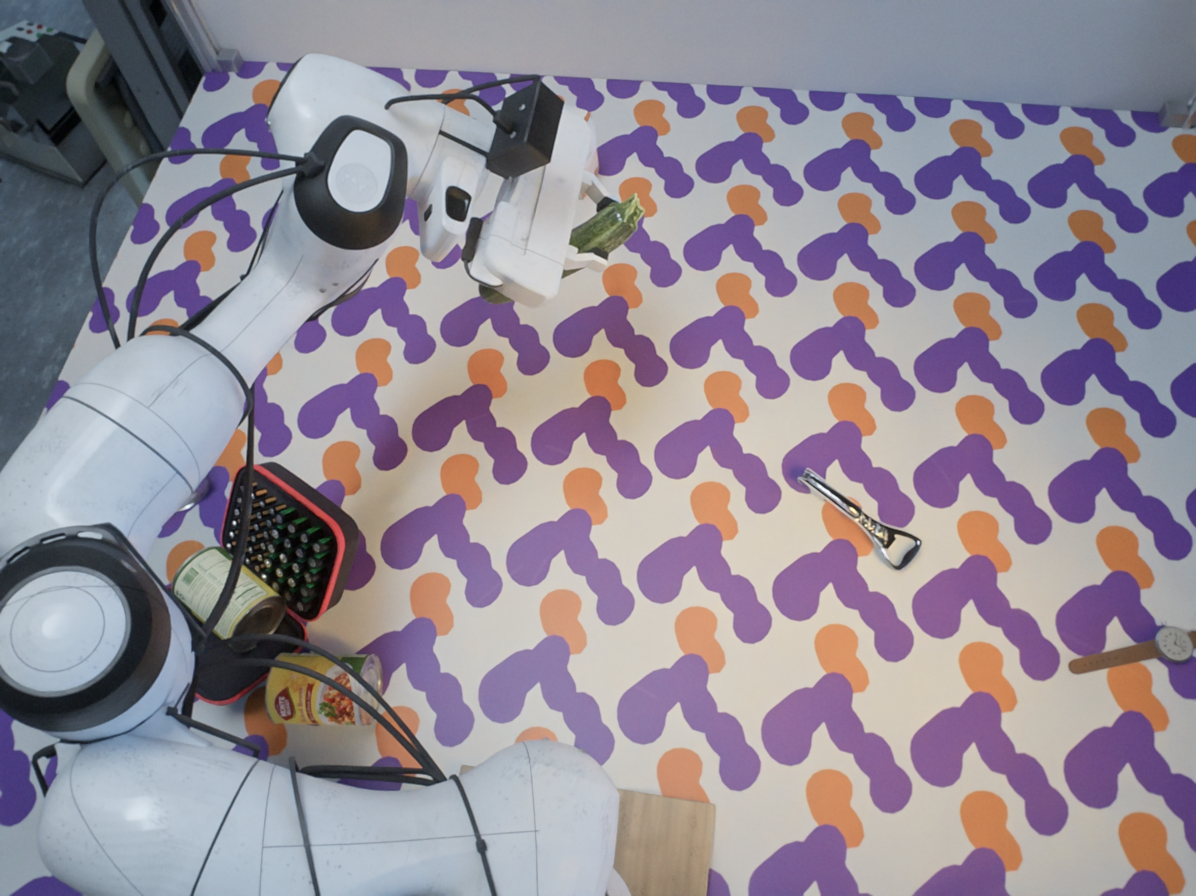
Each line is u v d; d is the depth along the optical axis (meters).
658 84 1.434
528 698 1.022
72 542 0.560
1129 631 1.008
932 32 1.282
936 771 0.958
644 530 1.102
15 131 2.249
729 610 1.051
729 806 0.957
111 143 1.856
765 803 0.956
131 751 0.569
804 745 0.979
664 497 1.119
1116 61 1.275
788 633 1.034
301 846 0.555
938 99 1.380
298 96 0.754
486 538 1.111
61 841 0.536
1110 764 0.948
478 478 1.148
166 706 0.598
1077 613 1.021
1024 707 0.980
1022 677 0.994
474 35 1.410
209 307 0.814
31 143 2.344
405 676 1.042
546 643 1.048
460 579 1.090
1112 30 1.233
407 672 1.044
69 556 0.545
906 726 0.980
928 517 1.084
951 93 1.369
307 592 1.021
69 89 1.743
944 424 1.137
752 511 1.103
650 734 0.995
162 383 0.642
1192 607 1.015
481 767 0.632
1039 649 1.006
